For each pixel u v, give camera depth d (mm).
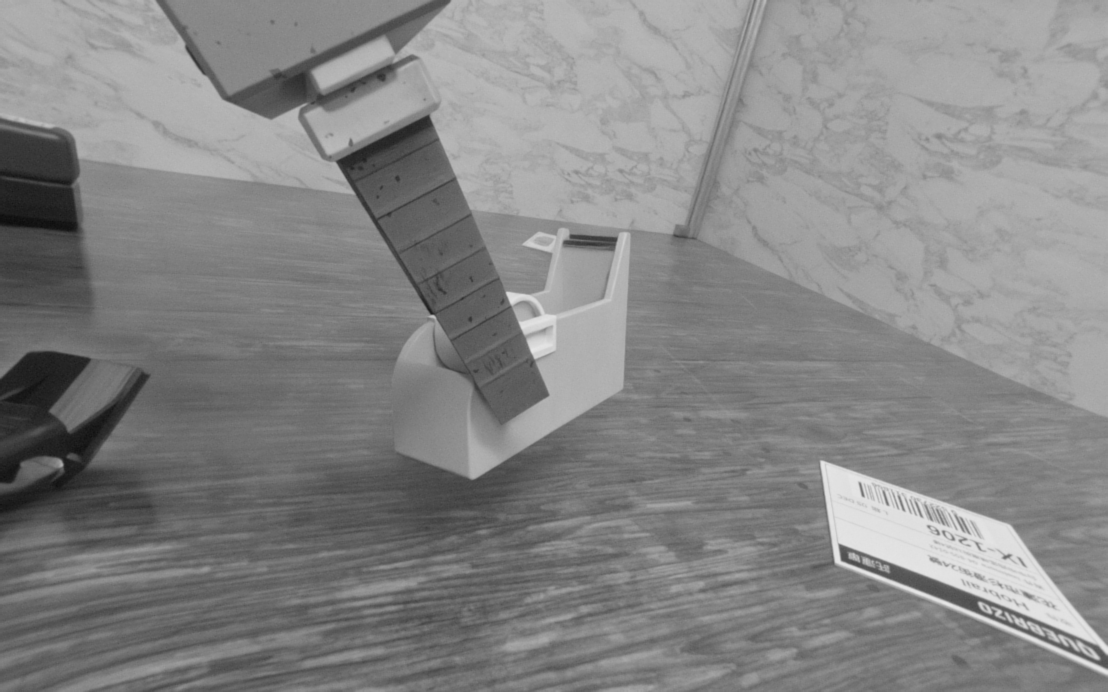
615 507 279
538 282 597
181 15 108
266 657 178
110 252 440
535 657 197
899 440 419
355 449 280
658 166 971
